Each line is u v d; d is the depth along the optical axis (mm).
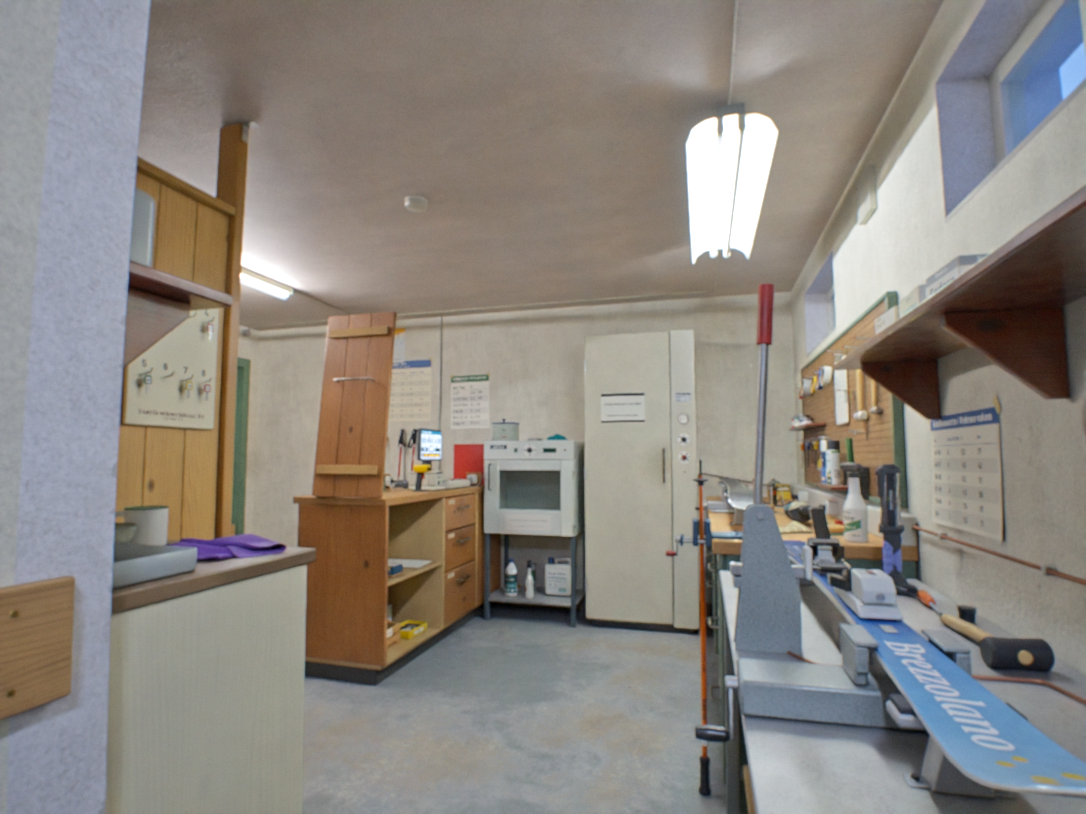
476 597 3999
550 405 4485
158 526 1224
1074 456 985
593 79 1776
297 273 3655
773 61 1685
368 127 2034
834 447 2496
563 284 3907
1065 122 978
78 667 716
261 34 1570
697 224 2659
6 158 647
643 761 2135
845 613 952
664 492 3767
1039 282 864
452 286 3950
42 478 682
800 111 1932
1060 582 1029
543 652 3363
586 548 3881
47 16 689
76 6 723
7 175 648
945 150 1503
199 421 1817
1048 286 884
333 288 3985
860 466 1842
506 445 4059
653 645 3484
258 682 1056
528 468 4003
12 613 629
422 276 3730
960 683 650
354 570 2909
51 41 694
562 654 3328
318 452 3017
